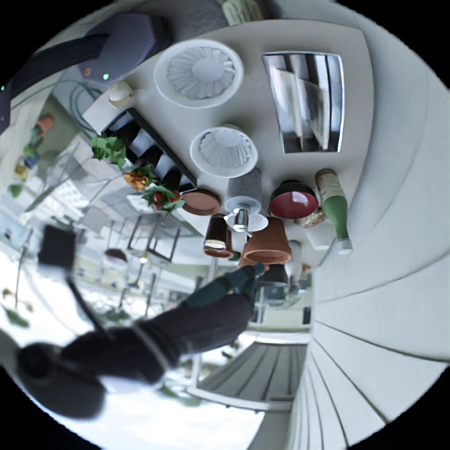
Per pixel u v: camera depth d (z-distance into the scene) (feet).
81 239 6.653
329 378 1.152
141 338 0.288
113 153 0.734
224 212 1.760
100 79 1.315
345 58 0.275
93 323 0.207
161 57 0.316
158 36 0.845
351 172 0.974
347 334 1.210
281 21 0.184
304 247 2.372
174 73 0.447
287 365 6.759
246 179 1.028
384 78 0.247
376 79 0.313
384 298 0.705
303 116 0.693
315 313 3.485
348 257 1.581
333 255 2.306
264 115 0.753
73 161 4.169
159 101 0.700
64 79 1.204
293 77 0.302
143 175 0.892
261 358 8.536
